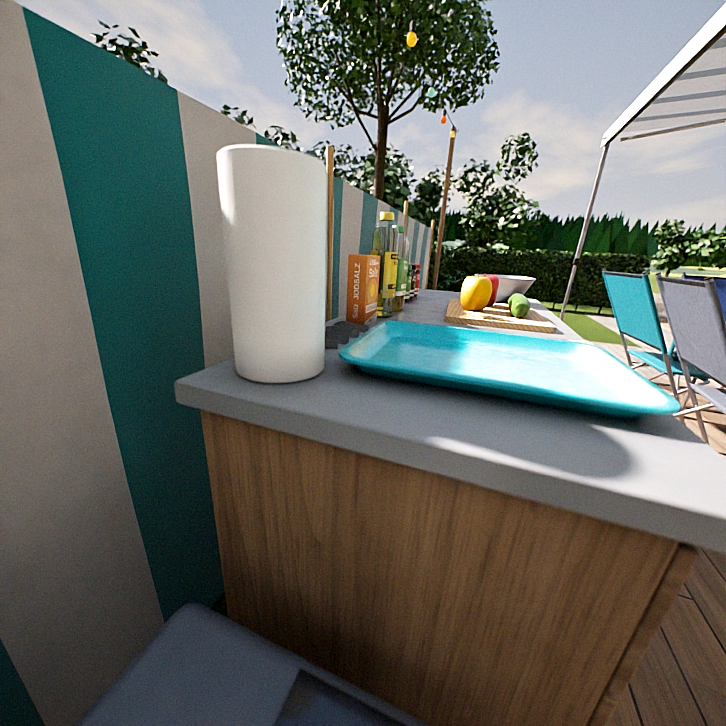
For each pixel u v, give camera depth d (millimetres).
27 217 392
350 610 387
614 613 266
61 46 392
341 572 372
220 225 664
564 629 287
